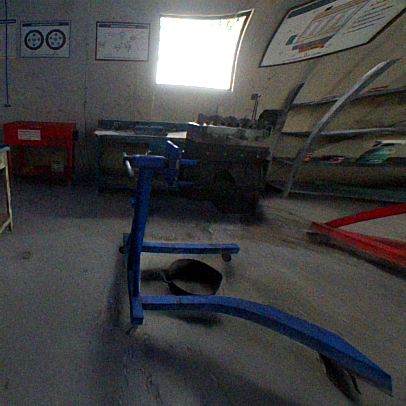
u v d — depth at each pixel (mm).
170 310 1297
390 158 3167
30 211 2477
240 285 1489
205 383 1021
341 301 1570
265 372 1118
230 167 1123
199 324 1209
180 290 1344
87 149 3471
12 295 1371
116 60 3050
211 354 1100
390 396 1245
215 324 1219
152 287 1494
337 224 2016
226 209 1179
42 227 2179
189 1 2769
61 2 2869
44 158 3561
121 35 2955
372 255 2083
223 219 2427
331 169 3326
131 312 1130
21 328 1150
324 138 3198
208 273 1533
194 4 2775
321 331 1167
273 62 2920
